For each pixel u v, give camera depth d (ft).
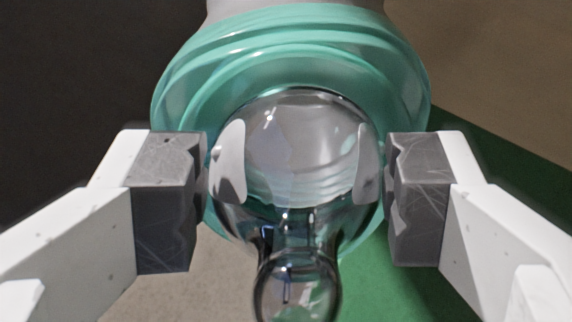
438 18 1.831
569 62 1.676
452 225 0.282
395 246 0.292
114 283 0.264
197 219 0.313
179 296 3.218
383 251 1.055
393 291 1.028
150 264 0.279
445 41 1.968
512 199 0.269
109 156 0.280
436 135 0.321
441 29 1.896
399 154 0.307
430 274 1.046
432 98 2.619
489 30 1.736
